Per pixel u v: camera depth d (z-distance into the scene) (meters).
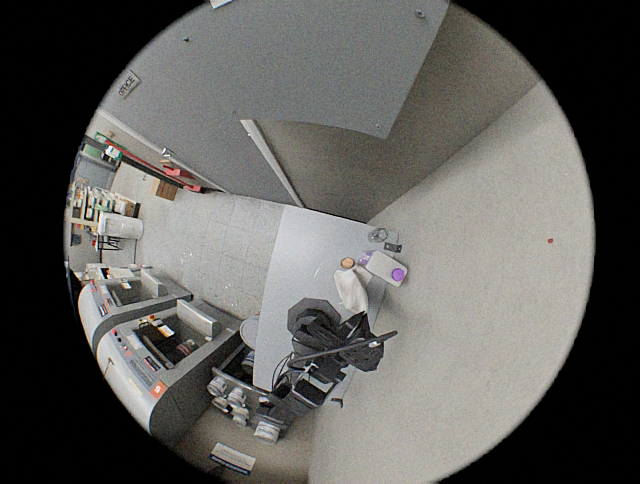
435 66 0.119
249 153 0.607
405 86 0.131
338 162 0.560
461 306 0.213
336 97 0.185
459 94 0.146
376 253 0.444
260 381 0.568
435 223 0.377
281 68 0.136
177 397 0.316
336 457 0.235
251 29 0.060
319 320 0.269
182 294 1.305
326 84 0.162
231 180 1.068
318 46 0.098
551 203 0.059
